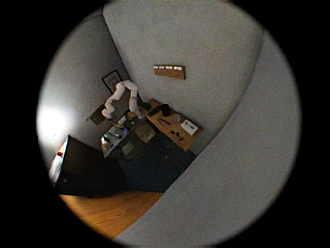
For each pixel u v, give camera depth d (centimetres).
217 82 25.4
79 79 45.3
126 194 72.4
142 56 45.4
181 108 62.1
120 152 163.0
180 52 26.3
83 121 71.2
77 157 49.8
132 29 26.2
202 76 28.9
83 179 41.5
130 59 60.4
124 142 160.9
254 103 8.0
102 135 108.8
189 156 95.3
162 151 150.8
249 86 13.4
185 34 17.7
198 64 25.7
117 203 40.4
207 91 32.8
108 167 100.0
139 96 136.5
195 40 17.8
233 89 21.7
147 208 43.4
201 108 44.4
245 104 13.2
